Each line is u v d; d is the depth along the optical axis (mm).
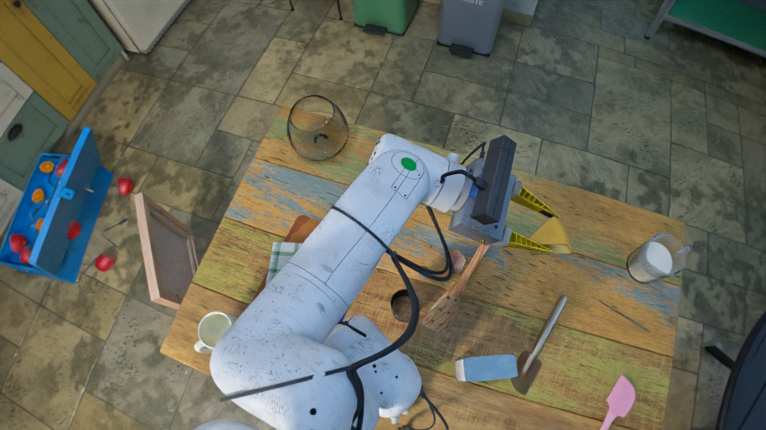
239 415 1544
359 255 425
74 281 1748
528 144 2002
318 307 397
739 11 2116
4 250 1621
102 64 2082
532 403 859
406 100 2112
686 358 1592
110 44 2087
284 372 319
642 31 2321
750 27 2063
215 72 2214
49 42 1711
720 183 1912
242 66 2225
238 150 2010
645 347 897
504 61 2210
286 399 307
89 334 1662
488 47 2151
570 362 890
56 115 1893
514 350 904
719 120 2066
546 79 2161
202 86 2177
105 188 1920
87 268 1776
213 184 1940
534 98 2111
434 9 2374
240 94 2147
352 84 2156
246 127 2063
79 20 1840
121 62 2247
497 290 958
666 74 2187
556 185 1060
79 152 1487
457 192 571
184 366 1616
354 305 949
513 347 907
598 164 1956
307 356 329
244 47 2282
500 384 877
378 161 469
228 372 339
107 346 1643
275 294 390
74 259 1742
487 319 932
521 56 2224
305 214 1038
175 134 2058
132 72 2243
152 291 1300
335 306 412
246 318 373
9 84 1578
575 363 889
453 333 921
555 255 988
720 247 1780
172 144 2034
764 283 1704
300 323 378
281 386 310
